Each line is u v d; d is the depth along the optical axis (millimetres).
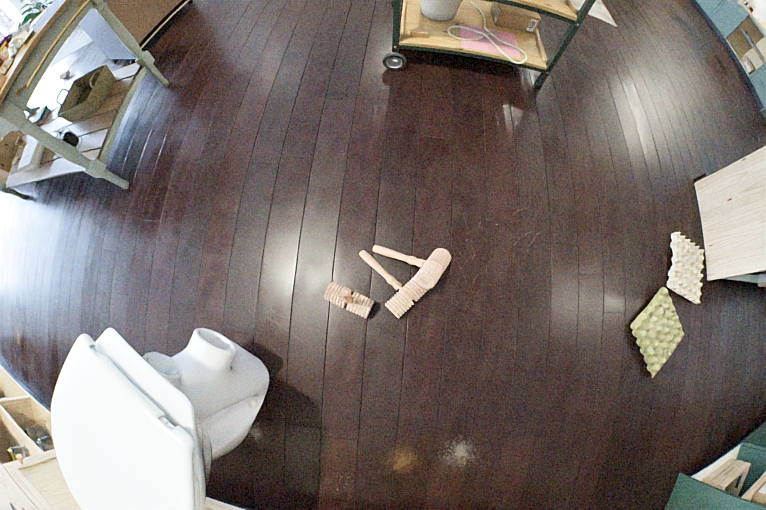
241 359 873
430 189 1061
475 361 968
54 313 958
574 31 769
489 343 978
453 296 1002
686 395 925
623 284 1012
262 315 986
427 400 947
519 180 1072
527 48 1020
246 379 810
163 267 1007
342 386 952
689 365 950
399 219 1042
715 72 1352
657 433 901
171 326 972
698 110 1213
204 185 1061
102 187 1066
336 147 1085
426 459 911
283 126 1101
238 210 1044
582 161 1094
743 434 841
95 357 405
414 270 1015
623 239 1043
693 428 890
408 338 980
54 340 935
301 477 893
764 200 607
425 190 1060
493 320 990
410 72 1149
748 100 1359
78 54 1298
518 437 922
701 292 1008
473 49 1007
